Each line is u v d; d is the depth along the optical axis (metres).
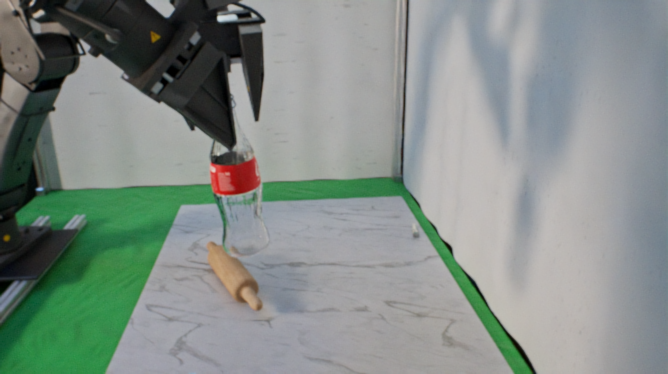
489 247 0.808
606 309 0.510
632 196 0.464
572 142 0.565
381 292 0.845
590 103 0.526
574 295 0.572
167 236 1.047
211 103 0.513
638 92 0.458
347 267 0.923
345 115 1.324
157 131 1.296
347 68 1.287
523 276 0.700
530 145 0.662
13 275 0.854
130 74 0.480
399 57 1.275
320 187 1.320
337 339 0.729
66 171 1.302
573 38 0.560
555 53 0.598
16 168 0.846
